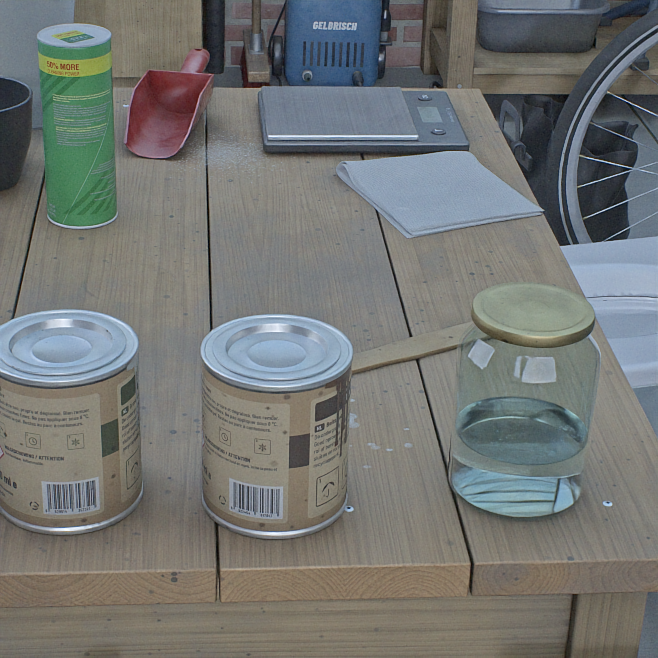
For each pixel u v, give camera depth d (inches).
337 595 39.73
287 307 52.14
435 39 173.96
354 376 48.07
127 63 162.56
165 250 55.89
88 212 57.06
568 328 39.33
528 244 57.34
